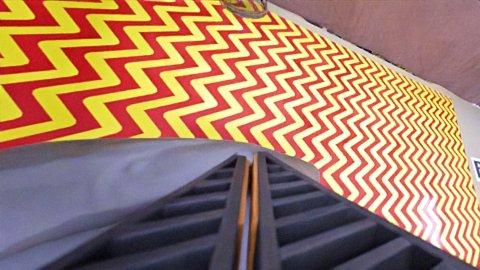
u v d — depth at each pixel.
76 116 0.229
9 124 0.201
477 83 0.862
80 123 0.228
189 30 0.350
